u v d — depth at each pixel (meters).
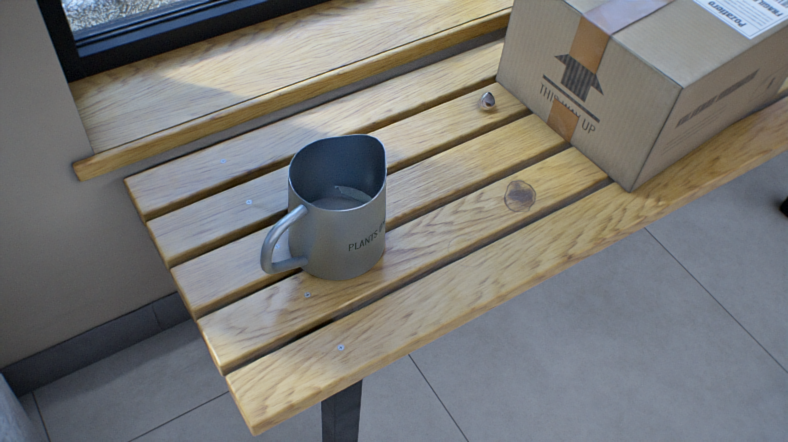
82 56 1.028
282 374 0.833
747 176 1.689
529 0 1.012
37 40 0.814
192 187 0.986
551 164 1.057
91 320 1.220
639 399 1.334
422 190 1.011
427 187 1.014
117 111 1.020
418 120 1.092
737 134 1.120
